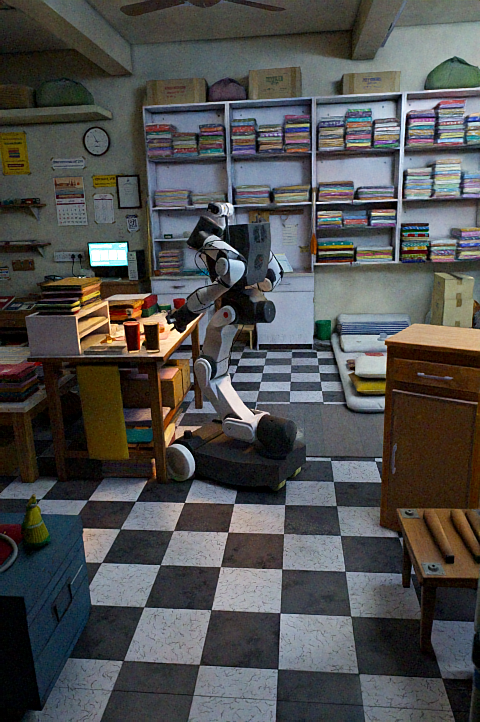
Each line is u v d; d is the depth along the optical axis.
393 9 3.918
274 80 5.096
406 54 5.183
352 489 2.805
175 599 2.050
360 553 2.285
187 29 5.005
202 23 4.859
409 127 5.022
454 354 2.101
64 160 5.766
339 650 1.788
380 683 1.660
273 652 1.789
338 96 5.069
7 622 1.478
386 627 1.879
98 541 2.431
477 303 5.485
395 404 2.266
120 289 5.604
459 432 2.139
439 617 1.916
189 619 1.947
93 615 1.982
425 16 4.873
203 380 2.916
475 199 5.463
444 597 2.013
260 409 3.959
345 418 3.737
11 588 1.479
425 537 1.852
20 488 2.932
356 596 2.033
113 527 2.536
